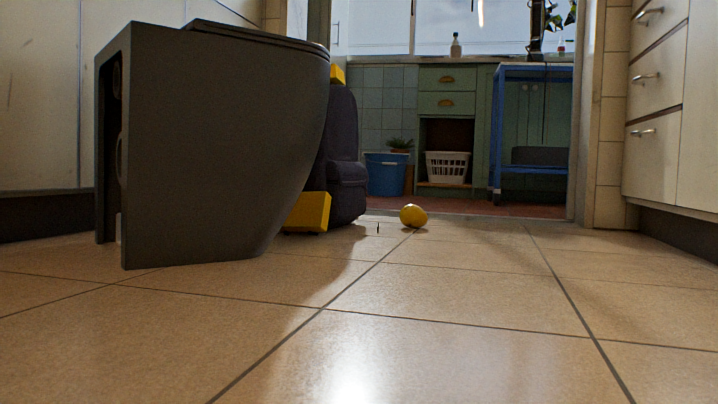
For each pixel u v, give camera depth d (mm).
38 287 683
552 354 504
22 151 956
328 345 510
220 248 897
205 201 865
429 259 1005
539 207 2546
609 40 1612
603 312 663
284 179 956
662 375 459
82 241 1056
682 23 1143
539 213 2186
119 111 1073
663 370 471
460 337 547
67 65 1047
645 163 1373
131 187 786
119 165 961
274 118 923
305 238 1222
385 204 2376
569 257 1085
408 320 602
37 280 720
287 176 960
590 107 1638
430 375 444
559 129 2853
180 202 838
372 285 772
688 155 1076
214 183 869
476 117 2959
